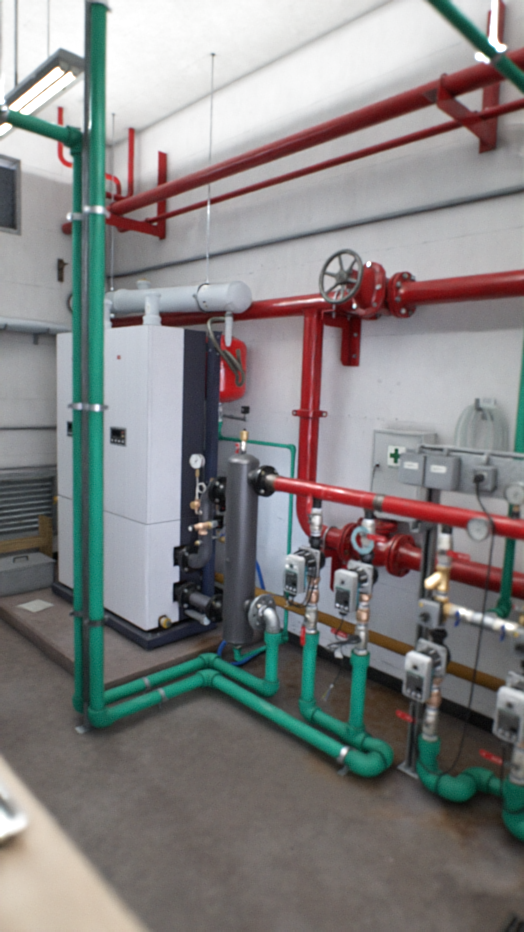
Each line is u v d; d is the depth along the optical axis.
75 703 2.727
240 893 1.844
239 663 3.392
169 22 3.171
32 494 4.758
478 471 2.148
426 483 2.269
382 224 3.057
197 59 3.529
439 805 2.283
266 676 2.962
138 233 4.677
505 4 2.527
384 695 3.124
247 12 3.063
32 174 4.466
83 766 2.442
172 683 3.171
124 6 3.044
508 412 2.649
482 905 1.829
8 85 3.903
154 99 4.047
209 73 3.685
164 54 3.486
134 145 4.644
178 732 2.717
